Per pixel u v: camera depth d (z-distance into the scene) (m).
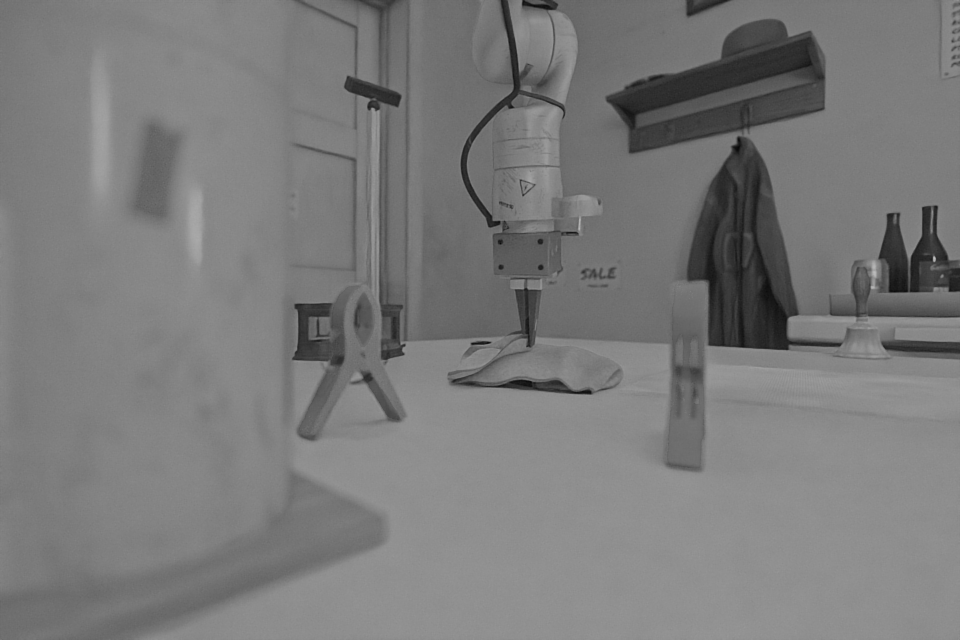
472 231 2.131
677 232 1.857
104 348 0.127
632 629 0.125
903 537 0.178
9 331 0.122
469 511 0.198
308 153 1.772
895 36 1.426
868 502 0.210
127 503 0.129
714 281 1.736
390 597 0.138
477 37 0.485
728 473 0.246
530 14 0.475
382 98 1.106
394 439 0.306
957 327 0.923
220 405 0.144
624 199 2.004
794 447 0.294
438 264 1.996
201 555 0.140
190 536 0.138
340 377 0.316
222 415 0.144
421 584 0.145
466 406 0.411
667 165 1.883
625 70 2.001
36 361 0.123
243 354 0.150
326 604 0.135
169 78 0.134
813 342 1.088
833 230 1.527
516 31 0.464
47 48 0.123
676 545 0.170
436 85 1.979
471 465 0.256
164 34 0.133
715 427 0.344
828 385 0.519
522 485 0.227
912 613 0.133
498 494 0.216
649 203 1.932
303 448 0.285
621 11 2.013
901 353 0.980
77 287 0.125
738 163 1.638
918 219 1.392
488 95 2.193
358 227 1.908
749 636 0.123
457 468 0.251
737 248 1.622
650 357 0.855
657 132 1.889
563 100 0.500
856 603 0.137
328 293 1.821
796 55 1.501
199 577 0.130
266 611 0.132
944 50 1.352
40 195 0.123
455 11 2.048
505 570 0.153
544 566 0.156
